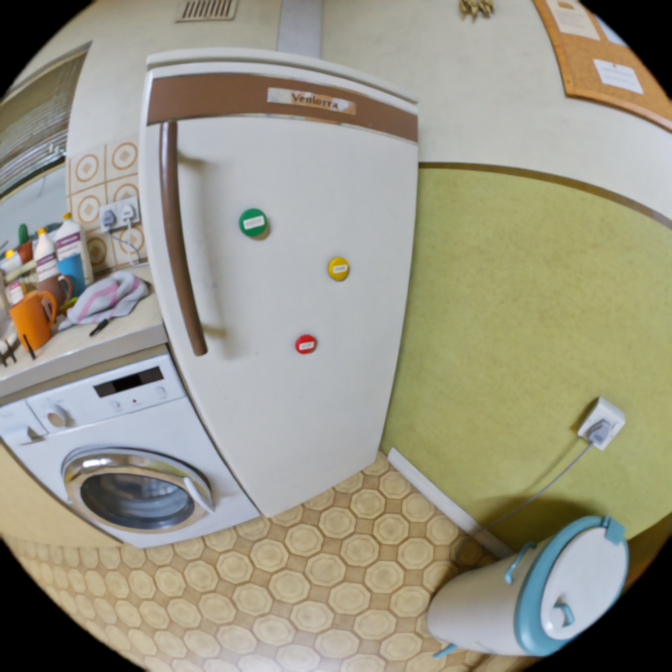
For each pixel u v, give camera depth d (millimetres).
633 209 161
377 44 437
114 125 405
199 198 260
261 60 207
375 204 415
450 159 463
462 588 319
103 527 335
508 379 488
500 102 297
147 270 577
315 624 350
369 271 472
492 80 278
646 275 170
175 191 198
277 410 483
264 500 607
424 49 347
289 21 482
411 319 728
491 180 402
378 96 317
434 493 775
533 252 378
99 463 283
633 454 177
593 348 296
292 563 580
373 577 529
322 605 426
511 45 181
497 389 519
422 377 744
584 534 155
